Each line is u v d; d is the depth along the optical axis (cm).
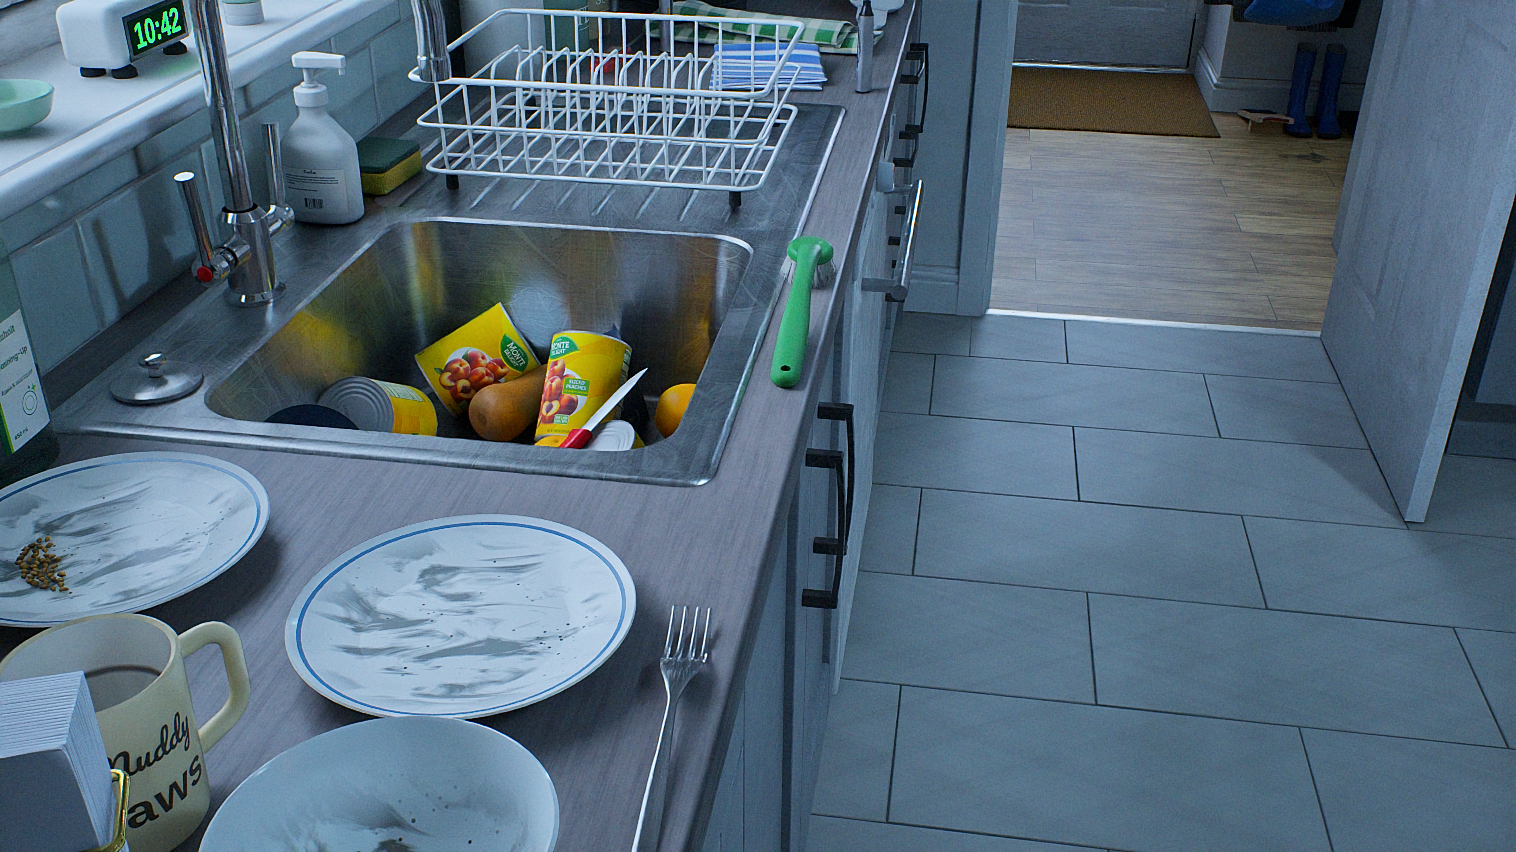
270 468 99.4
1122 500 269.9
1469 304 241.3
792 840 150.8
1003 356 325.1
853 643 230.2
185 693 66.3
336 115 159.3
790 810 146.6
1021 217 405.9
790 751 142.6
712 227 141.2
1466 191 245.9
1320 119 480.8
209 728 71.4
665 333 144.6
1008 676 223.1
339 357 131.1
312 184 138.6
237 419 105.2
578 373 129.3
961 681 221.9
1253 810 197.5
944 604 239.9
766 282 128.7
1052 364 321.7
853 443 140.0
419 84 182.4
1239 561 252.2
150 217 124.5
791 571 132.0
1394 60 292.5
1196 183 433.4
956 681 221.9
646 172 150.2
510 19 184.0
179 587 83.9
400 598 84.8
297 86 136.7
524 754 64.1
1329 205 416.8
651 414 144.9
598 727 75.7
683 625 82.9
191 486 94.9
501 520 90.1
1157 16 536.9
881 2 231.8
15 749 50.9
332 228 140.2
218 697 77.6
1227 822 195.5
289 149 137.5
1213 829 194.3
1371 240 299.5
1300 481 276.7
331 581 84.4
